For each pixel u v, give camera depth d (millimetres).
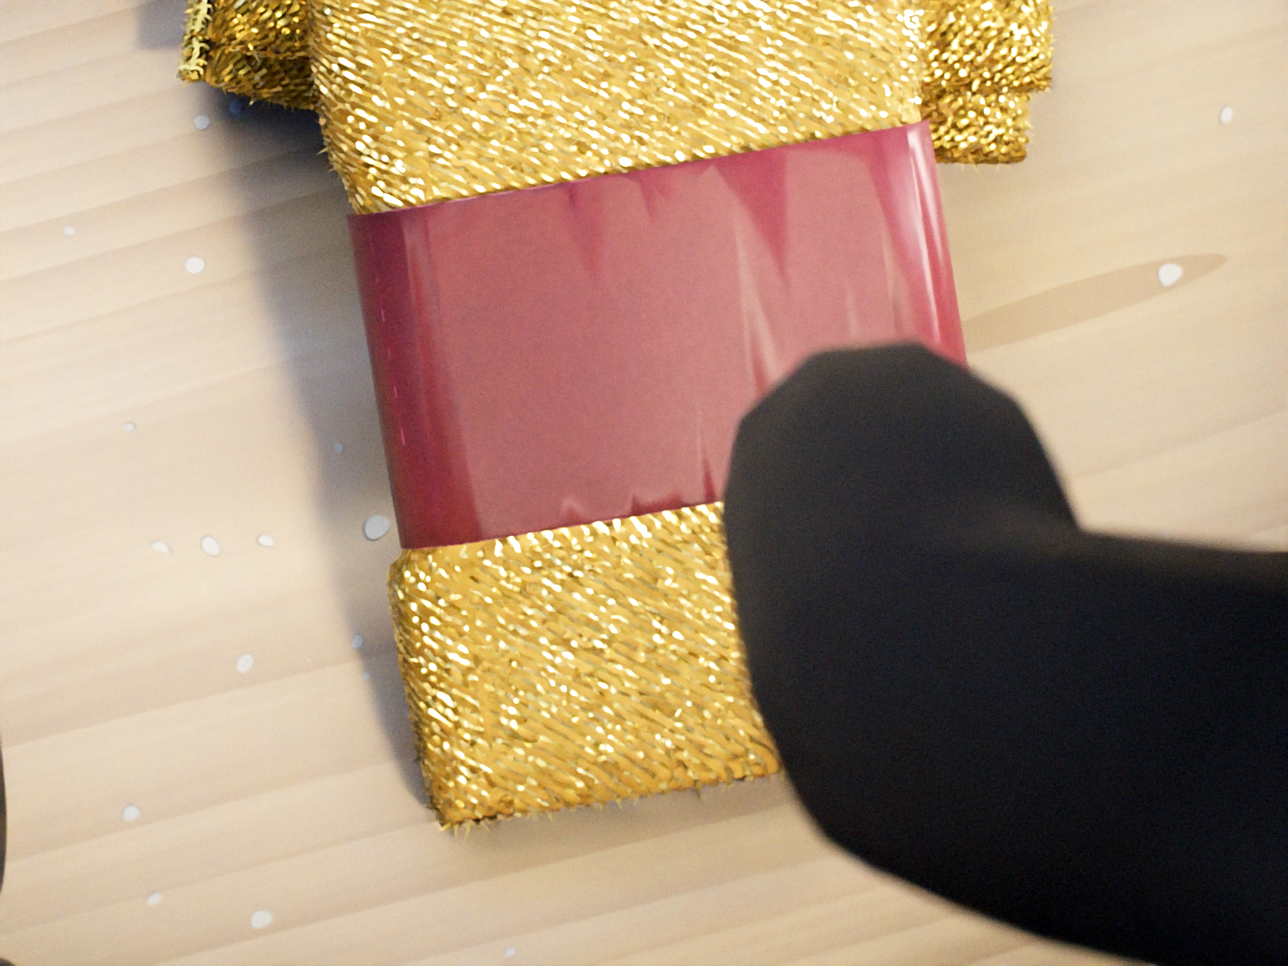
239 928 379
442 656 375
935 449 68
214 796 383
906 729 61
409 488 375
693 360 372
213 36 389
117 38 412
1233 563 58
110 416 397
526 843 382
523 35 373
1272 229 407
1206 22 415
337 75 374
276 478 395
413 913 380
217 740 385
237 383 399
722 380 373
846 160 374
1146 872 56
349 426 397
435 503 373
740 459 74
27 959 377
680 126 373
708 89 373
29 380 398
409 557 377
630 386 372
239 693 387
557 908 380
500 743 374
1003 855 59
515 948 379
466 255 372
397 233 372
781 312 373
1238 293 404
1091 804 57
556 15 373
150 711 386
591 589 374
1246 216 407
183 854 381
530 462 372
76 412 397
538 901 380
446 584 374
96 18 413
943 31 388
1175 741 56
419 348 373
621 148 373
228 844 382
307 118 409
